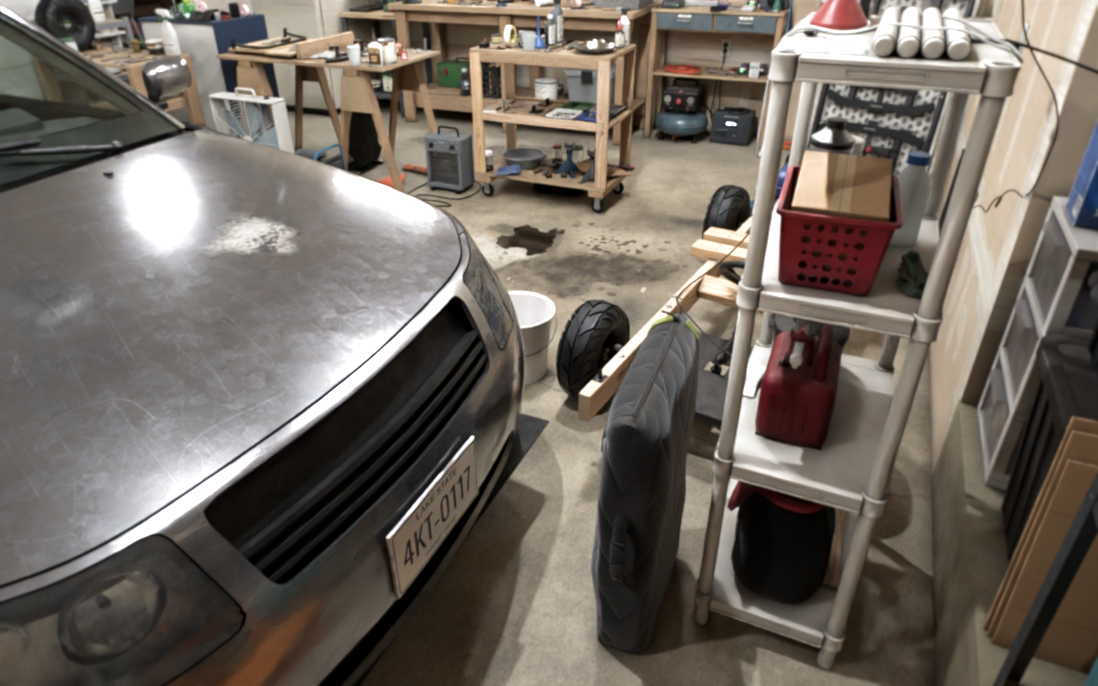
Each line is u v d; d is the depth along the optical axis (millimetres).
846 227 1217
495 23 5356
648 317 3089
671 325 1635
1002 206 2039
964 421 1958
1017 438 1656
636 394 1410
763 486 1486
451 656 1698
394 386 1411
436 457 1408
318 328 1406
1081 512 1064
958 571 1626
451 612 1805
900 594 1830
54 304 1334
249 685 1069
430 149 4414
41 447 1077
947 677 1524
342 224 1777
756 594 1710
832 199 1248
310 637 1154
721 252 2855
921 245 1465
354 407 1323
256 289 1471
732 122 5234
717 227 3390
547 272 3488
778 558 1601
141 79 4351
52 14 4503
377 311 1491
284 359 1316
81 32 4704
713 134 5333
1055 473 1207
